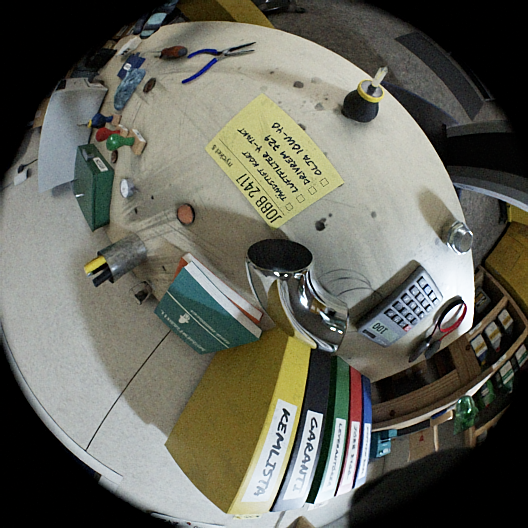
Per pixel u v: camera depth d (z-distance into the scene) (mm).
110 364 199
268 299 159
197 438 136
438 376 614
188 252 263
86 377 129
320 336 168
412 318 187
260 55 88
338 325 168
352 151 136
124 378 206
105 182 214
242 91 124
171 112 148
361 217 168
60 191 205
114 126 165
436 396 161
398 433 258
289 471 78
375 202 155
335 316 172
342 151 139
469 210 487
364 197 156
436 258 153
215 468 74
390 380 959
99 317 238
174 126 161
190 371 338
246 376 220
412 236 155
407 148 110
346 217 173
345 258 197
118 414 133
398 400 253
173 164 192
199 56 88
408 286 172
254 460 79
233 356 307
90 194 195
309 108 123
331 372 264
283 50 78
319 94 110
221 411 175
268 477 64
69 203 243
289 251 206
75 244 244
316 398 187
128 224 281
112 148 132
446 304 172
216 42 70
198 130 160
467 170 206
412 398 221
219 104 137
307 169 159
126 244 252
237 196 196
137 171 211
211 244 241
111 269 212
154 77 106
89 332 197
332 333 166
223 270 259
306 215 186
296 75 101
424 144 97
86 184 186
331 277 215
